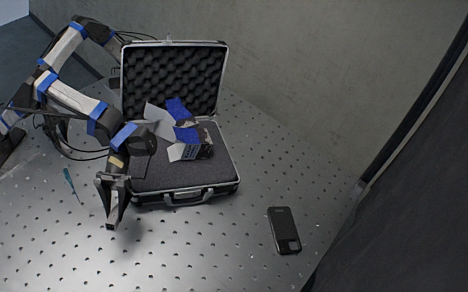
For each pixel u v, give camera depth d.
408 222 0.417
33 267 0.652
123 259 0.766
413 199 0.527
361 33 1.131
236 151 1.156
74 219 0.796
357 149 1.405
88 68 2.601
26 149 0.881
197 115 1.117
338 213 1.073
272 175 1.120
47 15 2.762
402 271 0.304
